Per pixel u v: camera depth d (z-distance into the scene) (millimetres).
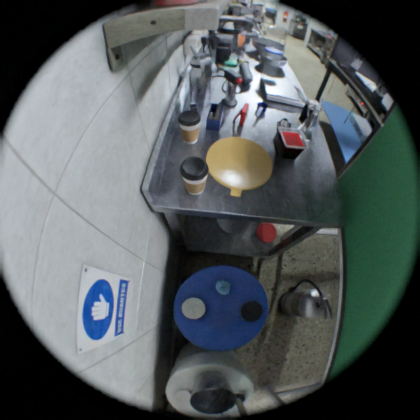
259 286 727
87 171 228
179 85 636
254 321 644
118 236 352
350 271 528
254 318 648
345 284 543
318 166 604
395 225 342
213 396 458
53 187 162
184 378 540
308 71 2799
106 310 284
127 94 292
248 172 574
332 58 1286
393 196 360
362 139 1590
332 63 1319
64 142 167
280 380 892
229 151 606
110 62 196
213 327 653
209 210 523
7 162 88
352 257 537
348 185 618
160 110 507
